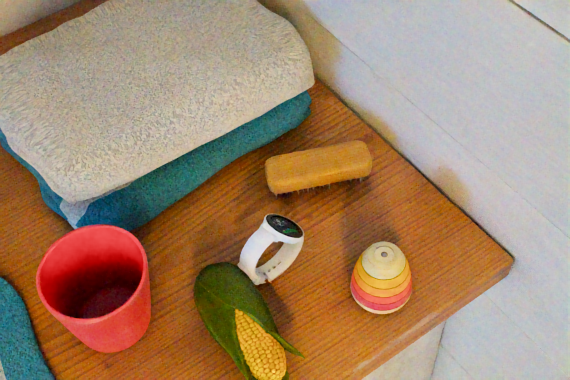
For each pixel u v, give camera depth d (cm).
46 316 80.2
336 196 88.2
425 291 80.0
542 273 79.6
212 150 86.7
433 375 117.8
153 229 86.5
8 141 84.5
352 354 76.0
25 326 78.8
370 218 86.1
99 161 78.7
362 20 84.5
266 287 81.2
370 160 86.5
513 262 83.3
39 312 80.5
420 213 86.2
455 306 80.2
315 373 75.0
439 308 78.7
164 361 76.5
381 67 86.1
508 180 76.4
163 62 85.2
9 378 75.4
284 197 88.4
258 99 84.0
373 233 84.8
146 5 92.5
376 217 86.1
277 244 84.5
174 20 90.1
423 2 73.7
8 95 84.5
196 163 85.9
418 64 79.6
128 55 86.4
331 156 87.0
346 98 97.1
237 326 72.4
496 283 83.6
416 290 80.1
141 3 93.1
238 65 84.8
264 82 84.4
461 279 80.7
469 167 81.4
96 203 82.1
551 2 59.9
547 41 62.3
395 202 87.3
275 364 71.2
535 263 79.8
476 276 80.8
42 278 72.3
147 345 77.6
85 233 75.4
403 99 85.8
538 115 67.8
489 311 93.1
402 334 77.1
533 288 82.5
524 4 62.5
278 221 78.9
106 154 78.9
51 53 87.6
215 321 73.9
